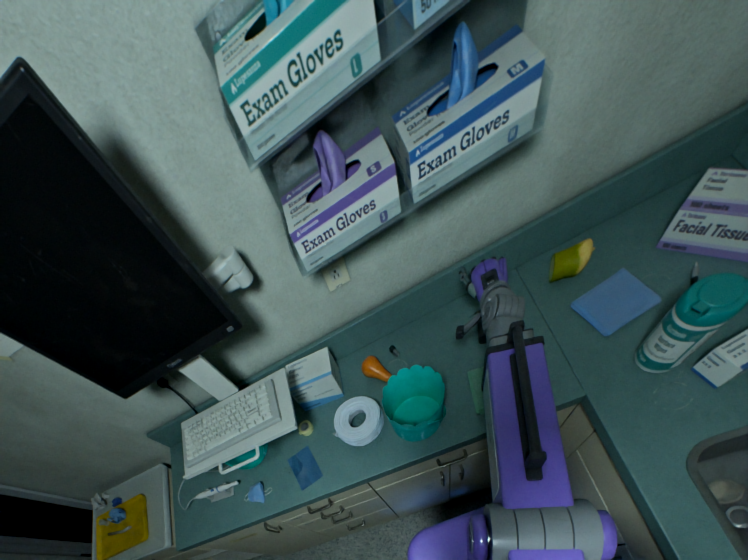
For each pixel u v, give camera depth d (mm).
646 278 725
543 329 789
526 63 442
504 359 472
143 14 391
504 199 695
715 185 636
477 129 485
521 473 400
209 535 1061
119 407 992
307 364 904
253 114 415
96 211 406
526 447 407
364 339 954
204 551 1389
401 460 858
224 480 1087
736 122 651
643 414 673
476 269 621
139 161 507
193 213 585
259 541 1345
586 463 853
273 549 1571
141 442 1183
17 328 515
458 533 568
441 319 902
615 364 713
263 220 622
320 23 363
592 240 789
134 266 473
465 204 685
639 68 548
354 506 1194
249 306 783
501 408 444
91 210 404
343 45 381
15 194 374
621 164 686
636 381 690
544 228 765
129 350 601
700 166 717
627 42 515
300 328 880
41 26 382
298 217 556
